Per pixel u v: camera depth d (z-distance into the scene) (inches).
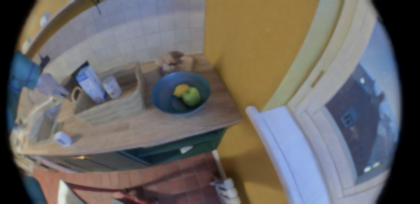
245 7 10.88
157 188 38.00
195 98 18.00
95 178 34.13
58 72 15.93
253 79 14.37
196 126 17.89
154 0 17.18
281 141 11.98
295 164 10.05
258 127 13.34
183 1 19.42
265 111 14.75
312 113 11.13
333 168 7.07
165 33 24.71
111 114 15.91
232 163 28.74
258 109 14.71
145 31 22.41
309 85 11.03
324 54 7.68
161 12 20.08
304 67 9.03
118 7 14.92
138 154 28.02
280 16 7.17
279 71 9.81
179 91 19.51
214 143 40.69
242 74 16.63
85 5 9.81
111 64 25.04
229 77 21.03
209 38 25.52
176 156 41.40
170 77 20.81
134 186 36.86
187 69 26.13
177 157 41.19
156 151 29.18
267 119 13.90
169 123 17.96
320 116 9.92
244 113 18.60
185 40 28.03
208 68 27.39
